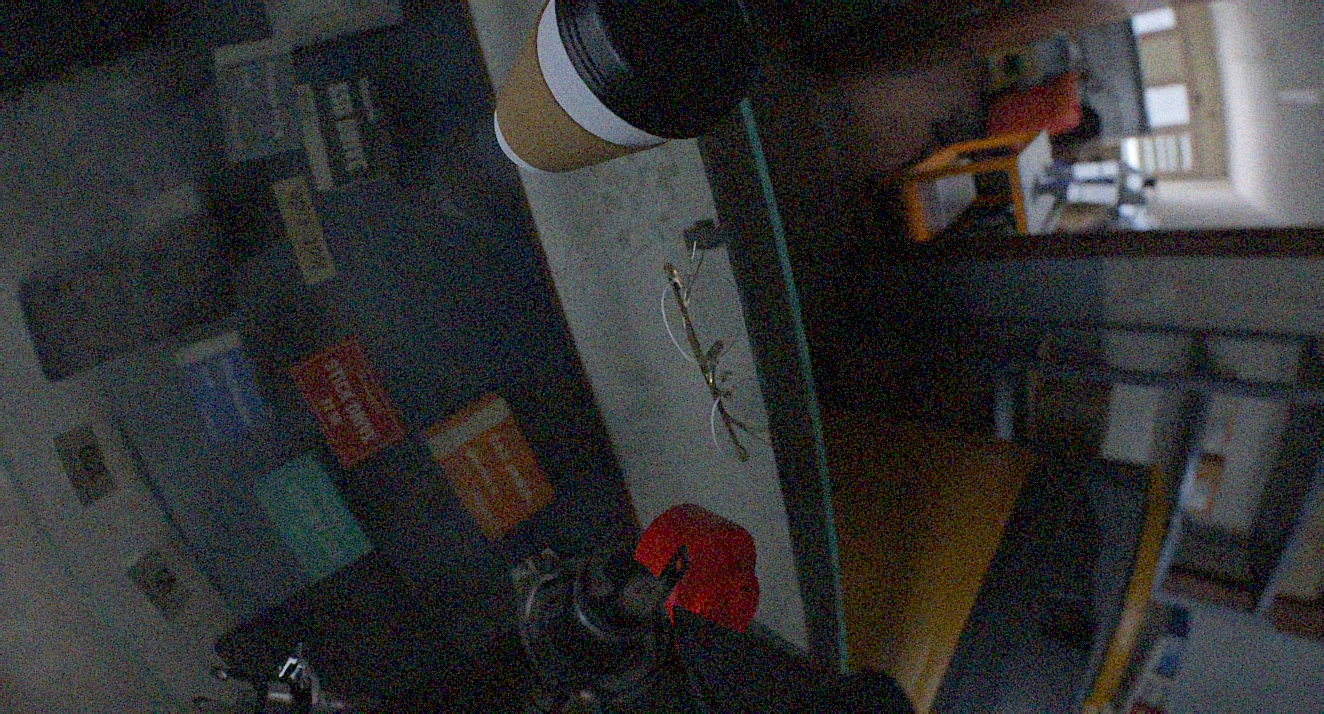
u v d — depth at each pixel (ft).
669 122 0.392
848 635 2.361
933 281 5.544
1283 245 2.182
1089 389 3.606
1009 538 2.163
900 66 6.201
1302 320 2.184
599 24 0.323
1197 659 3.439
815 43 5.367
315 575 1.370
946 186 6.369
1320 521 1.775
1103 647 1.711
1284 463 2.340
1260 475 2.727
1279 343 2.380
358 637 0.995
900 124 7.513
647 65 0.344
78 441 0.611
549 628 0.350
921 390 4.938
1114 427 4.096
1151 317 3.463
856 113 6.602
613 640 0.309
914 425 3.493
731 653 0.282
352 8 1.303
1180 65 12.680
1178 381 2.636
